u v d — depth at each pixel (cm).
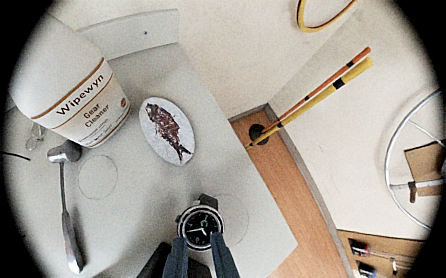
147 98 20.1
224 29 31.7
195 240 11.6
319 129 96.4
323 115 88.7
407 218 49.9
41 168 12.5
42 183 12.1
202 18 25.8
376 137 60.7
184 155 19.2
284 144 135.2
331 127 86.7
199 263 15.4
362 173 75.7
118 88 14.3
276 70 72.8
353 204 88.5
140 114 19.0
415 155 41.6
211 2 22.8
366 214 79.0
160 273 9.1
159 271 9.3
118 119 16.7
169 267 6.5
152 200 16.9
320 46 67.0
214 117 23.5
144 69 22.6
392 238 59.4
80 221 12.8
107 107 13.6
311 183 124.5
